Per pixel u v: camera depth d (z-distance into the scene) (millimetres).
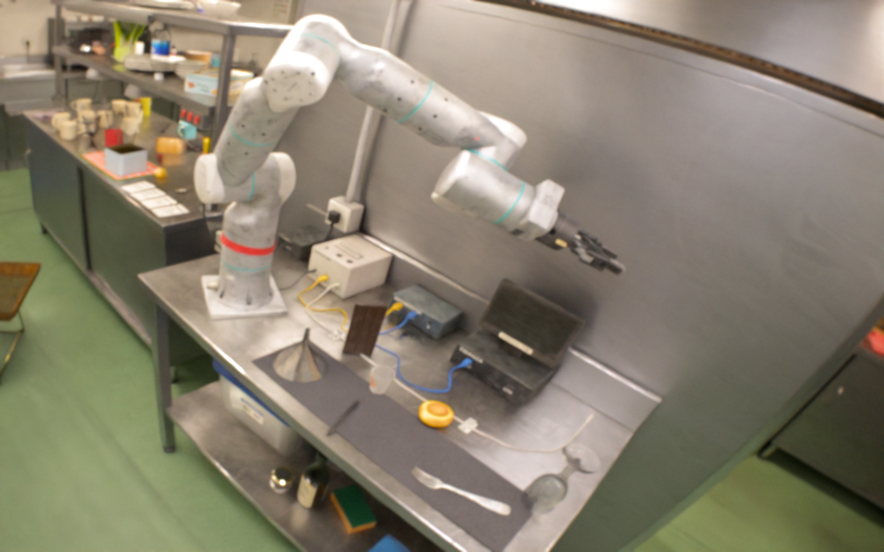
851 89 1364
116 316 2456
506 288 1173
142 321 2147
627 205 1000
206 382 2183
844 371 1845
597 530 1286
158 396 1621
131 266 2034
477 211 845
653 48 851
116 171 1907
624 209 1007
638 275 1029
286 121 868
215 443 1565
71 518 1471
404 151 1356
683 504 1081
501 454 995
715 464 1004
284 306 1304
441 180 844
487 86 1127
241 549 1516
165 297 1274
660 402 1046
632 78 902
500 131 894
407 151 1349
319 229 1654
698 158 868
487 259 1289
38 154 2540
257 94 805
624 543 1232
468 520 835
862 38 1274
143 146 2267
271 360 1134
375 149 1422
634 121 931
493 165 831
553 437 1059
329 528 1362
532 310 1138
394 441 982
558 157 1072
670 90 860
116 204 1954
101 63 2034
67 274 2686
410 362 1219
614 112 952
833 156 696
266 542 1557
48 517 1450
